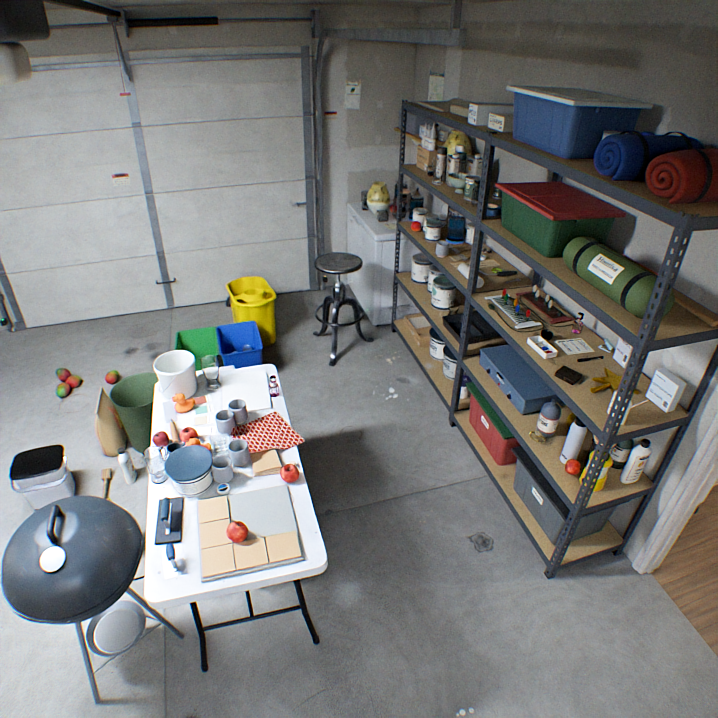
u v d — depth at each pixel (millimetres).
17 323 4176
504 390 2735
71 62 3309
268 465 1974
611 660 2041
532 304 2697
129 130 3669
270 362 3895
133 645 1885
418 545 2555
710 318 1701
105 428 2874
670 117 1858
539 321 2566
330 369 3832
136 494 2779
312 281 4854
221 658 2043
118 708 1849
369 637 2143
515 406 2645
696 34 1678
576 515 2100
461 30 1669
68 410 3365
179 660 2025
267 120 3934
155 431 2156
